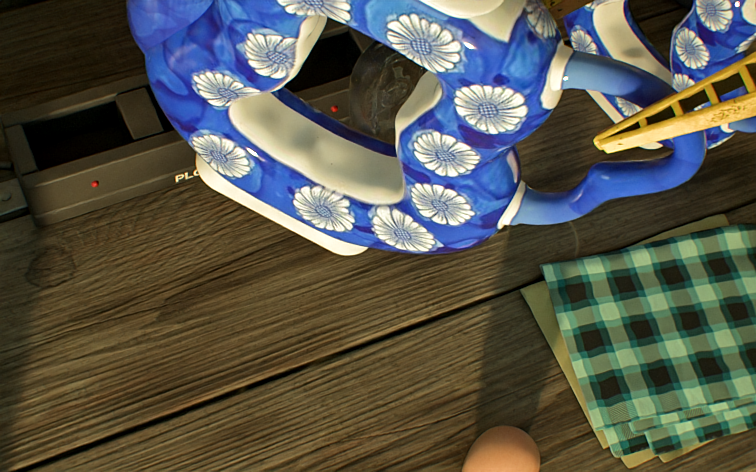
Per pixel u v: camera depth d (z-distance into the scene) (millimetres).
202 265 882
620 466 832
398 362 857
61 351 842
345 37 942
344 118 934
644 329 873
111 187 881
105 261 878
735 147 967
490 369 859
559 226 920
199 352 850
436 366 858
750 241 915
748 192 947
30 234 884
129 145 866
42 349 842
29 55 959
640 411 843
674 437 840
